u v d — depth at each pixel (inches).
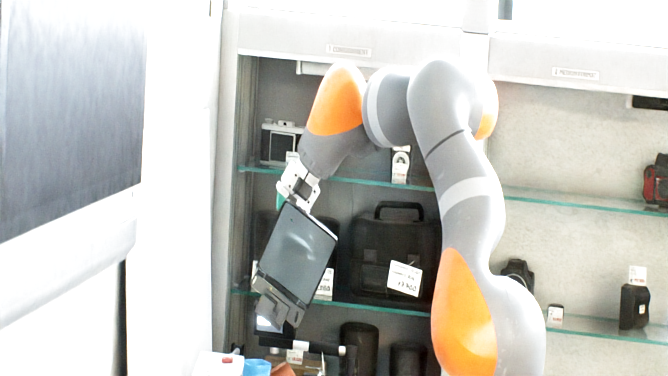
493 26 189.04
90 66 125.17
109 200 132.97
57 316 134.75
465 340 142.78
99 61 127.34
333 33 184.83
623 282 194.06
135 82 137.60
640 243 193.53
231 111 186.87
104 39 128.27
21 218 112.16
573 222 194.43
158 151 161.28
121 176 135.31
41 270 117.61
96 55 126.49
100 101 128.25
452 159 149.26
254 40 186.08
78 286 139.82
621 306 187.82
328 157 165.41
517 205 195.20
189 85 173.38
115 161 133.29
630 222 193.54
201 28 177.00
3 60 106.90
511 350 143.65
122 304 153.46
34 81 112.97
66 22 118.92
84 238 127.01
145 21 139.51
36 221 115.24
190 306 173.80
